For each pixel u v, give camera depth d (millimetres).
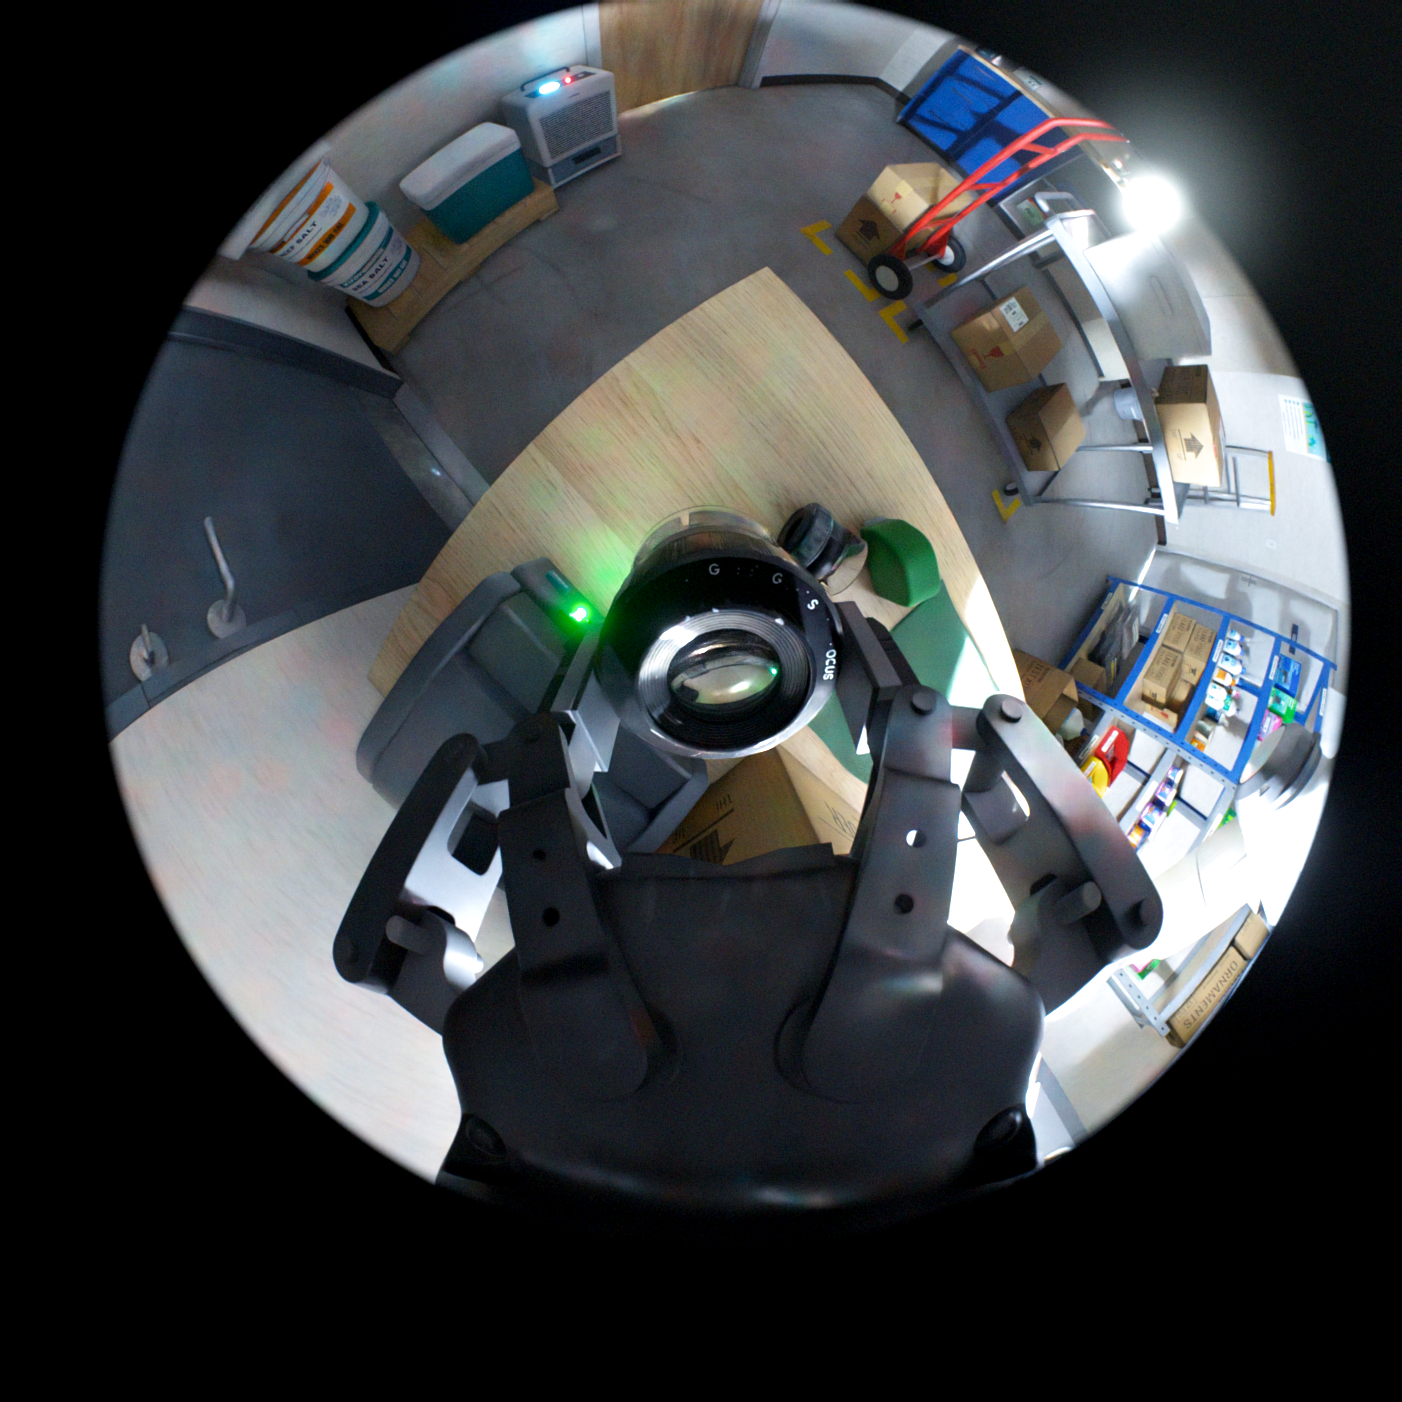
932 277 992
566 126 383
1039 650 1583
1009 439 1092
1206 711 748
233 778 91
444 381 902
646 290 930
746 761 379
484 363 915
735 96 534
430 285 673
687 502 310
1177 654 953
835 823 308
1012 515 1339
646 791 238
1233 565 832
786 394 293
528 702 209
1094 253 254
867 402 303
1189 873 97
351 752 234
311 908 99
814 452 311
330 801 181
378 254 394
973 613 383
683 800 244
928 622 373
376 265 432
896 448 319
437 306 791
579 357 972
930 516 343
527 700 209
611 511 303
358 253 328
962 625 381
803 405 298
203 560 129
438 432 952
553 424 274
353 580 421
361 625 335
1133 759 1134
